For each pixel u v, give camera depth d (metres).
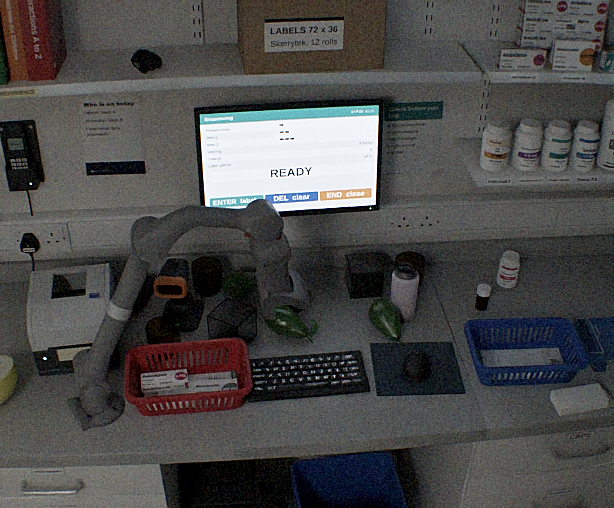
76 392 1.707
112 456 1.567
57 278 1.858
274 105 1.714
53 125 1.821
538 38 1.731
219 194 1.795
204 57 1.663
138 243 1.434
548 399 1.709
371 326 1.920
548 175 1.787
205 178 1.771
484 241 2.135
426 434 1.624
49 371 1.735
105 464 1.579
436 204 2.013
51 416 1.642
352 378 1.747
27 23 1.486
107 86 1.553
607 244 2.179
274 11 1.507
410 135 1.938
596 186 2.084
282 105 1.716
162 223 1.440
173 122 1.854
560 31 1.727
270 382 1.734
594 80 1.654
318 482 2.278
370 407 1.689
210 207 1.487
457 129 1.943
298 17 1.522
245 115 1.713
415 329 1.912
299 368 1.763
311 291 2.035
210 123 1.709
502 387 1.743
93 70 1.603
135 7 1.680
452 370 1.785
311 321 1.933
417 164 1.988
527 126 1.748
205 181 1.774
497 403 1.700
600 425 1.678
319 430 1.631
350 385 1.732
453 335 1.895
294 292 1.709
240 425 1.639
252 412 1.672
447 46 1.753
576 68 1.651
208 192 1.788
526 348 1.852
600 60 1.724
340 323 1.928
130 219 1.943
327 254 2.097
